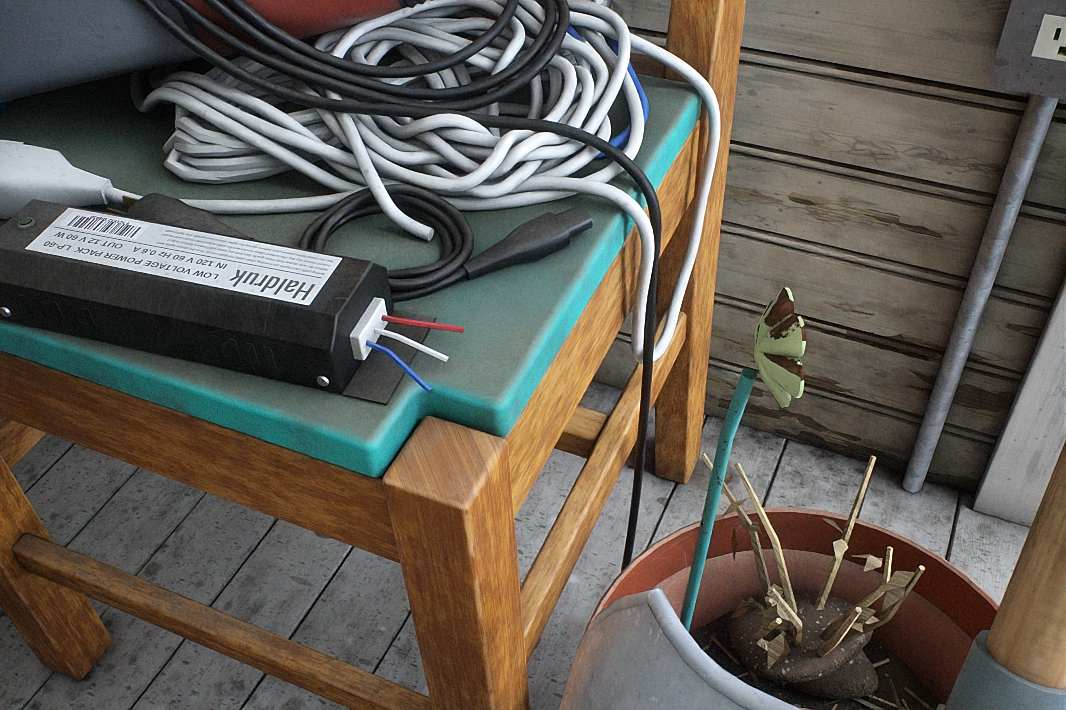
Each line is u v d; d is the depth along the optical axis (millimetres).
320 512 513
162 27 572
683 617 598
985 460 953
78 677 875
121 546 980
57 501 1021
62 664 862
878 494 992
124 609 745
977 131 753
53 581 770
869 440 998
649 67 691
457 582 489
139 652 898
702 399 955
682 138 642
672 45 656
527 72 601
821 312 922
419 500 455
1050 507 352
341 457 466
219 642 710
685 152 667
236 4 558
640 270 592
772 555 715
